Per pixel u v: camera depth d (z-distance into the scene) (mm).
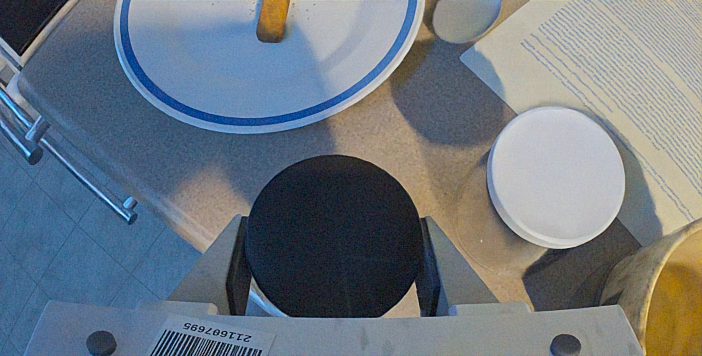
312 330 98
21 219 1220
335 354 93
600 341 95
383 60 310
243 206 303
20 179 1253
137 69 308
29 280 1172
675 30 344
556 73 329
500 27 339
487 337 97
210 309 119
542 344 95
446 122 319
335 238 151
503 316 102
